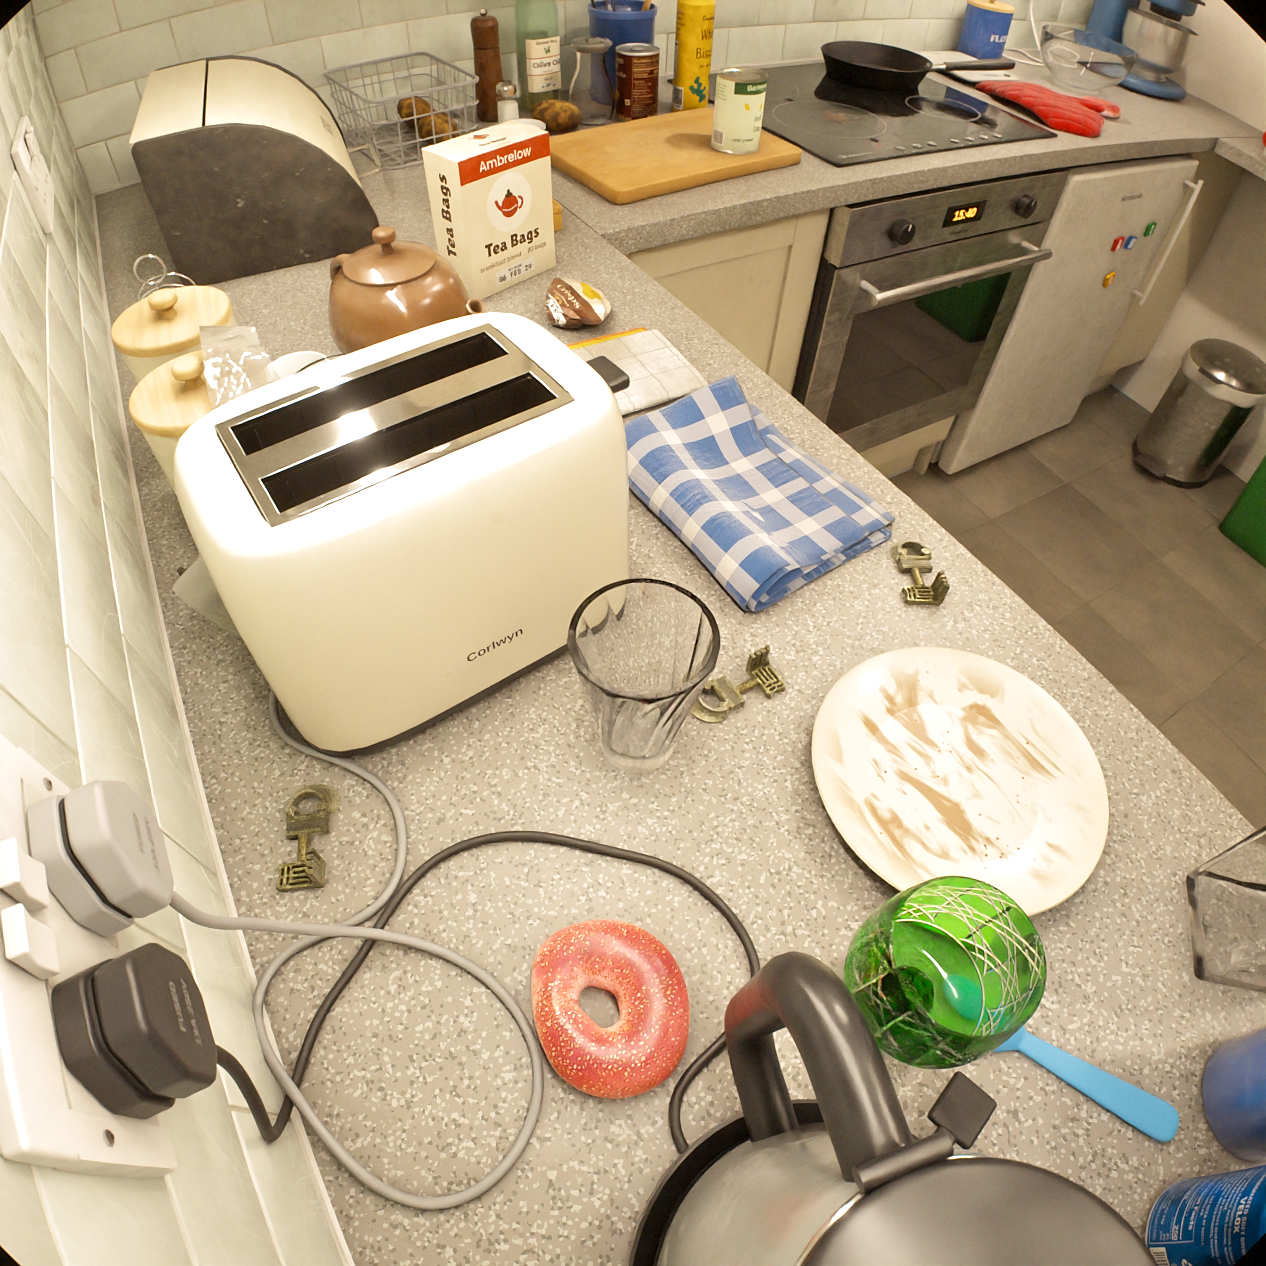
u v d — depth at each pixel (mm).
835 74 1441
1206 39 1622
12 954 184
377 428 412
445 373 478
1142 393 2307
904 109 1346
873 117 1303
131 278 909
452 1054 393
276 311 847
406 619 423
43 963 195
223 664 544
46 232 638
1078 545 1919
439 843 466
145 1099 203
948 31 1667
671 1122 370
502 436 411
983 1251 171
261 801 480
